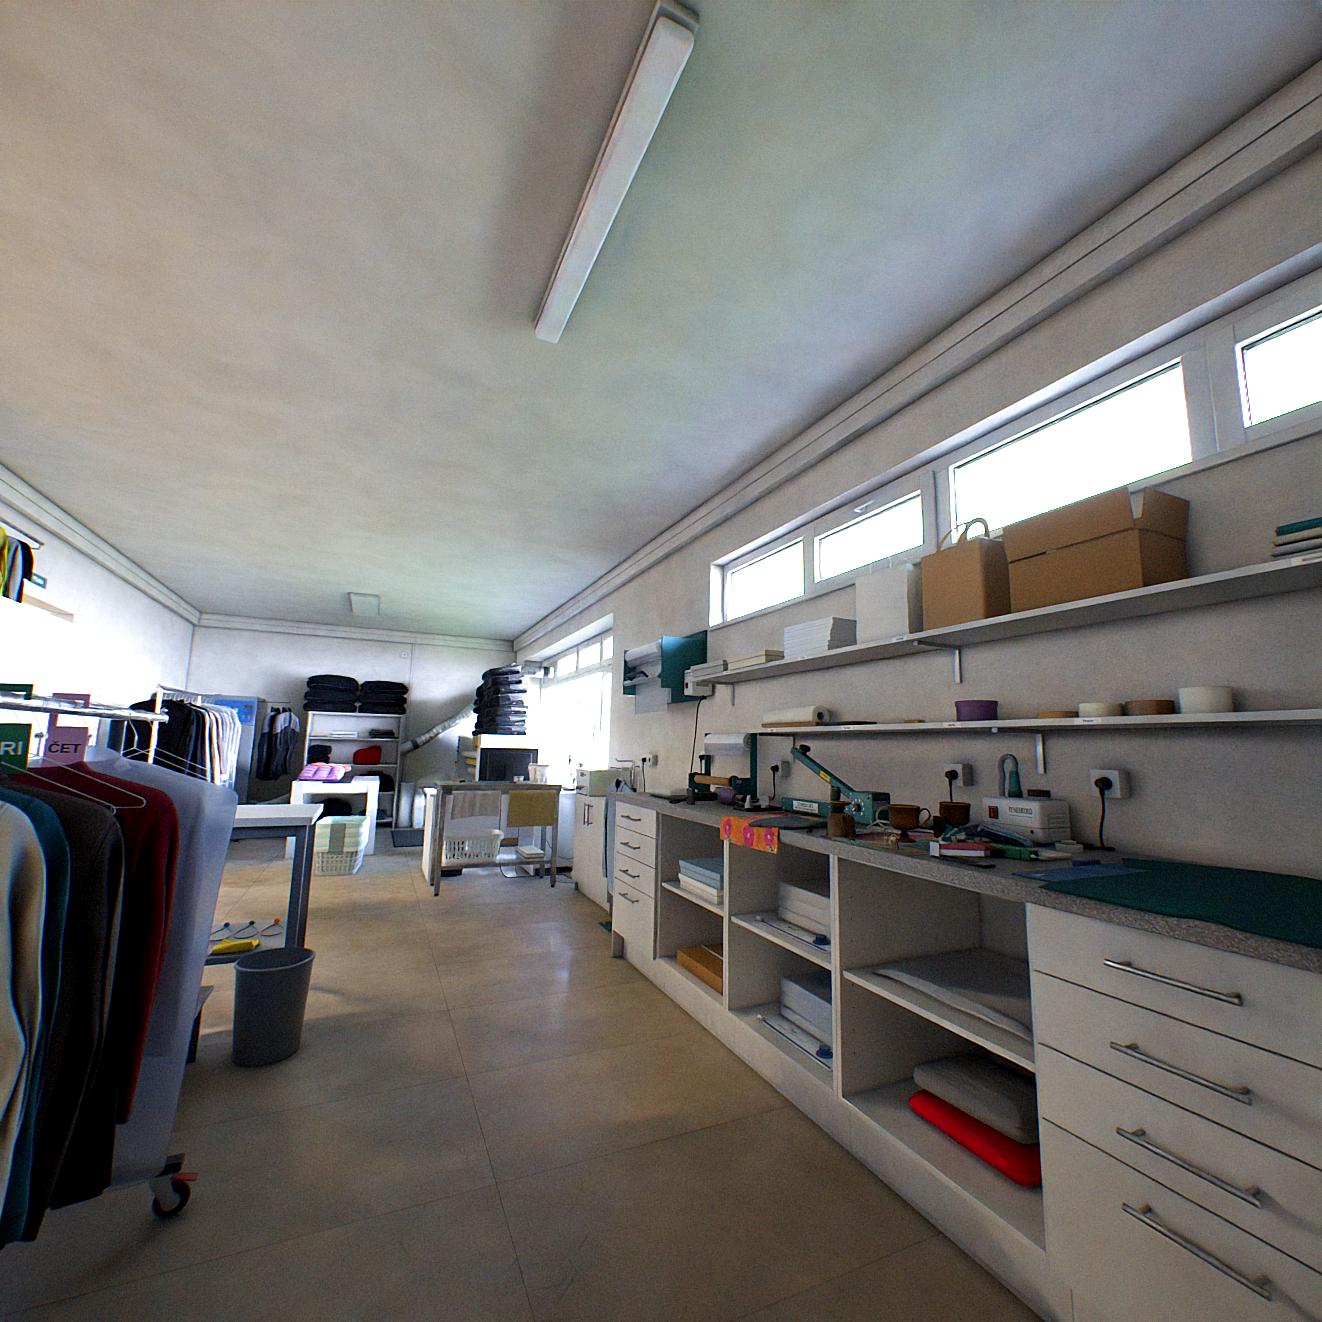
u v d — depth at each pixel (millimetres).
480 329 2487
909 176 1786
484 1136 1862
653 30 1395
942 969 1882
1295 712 1273
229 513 4583
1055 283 2034
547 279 2212
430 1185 1650
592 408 3051
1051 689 2001
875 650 2476
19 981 758
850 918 1903
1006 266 2107
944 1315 1301
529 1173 1705
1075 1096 1216
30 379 2904
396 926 3961
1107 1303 1138
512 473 3803
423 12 1410
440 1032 2525
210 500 4340
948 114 1610
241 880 5148
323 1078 2161
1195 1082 1012
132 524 4866
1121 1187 1132
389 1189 1632
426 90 1579
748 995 2444
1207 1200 1019
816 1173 1730
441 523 4697
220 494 4229
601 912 4402
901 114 1613
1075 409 2121
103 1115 1136
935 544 2578
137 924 1249
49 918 822
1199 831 1616
